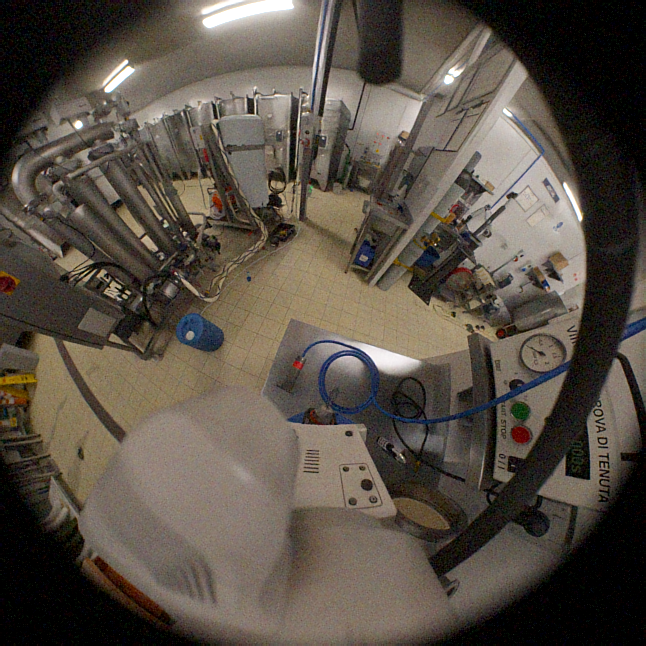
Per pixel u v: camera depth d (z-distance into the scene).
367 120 1.847
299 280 1.503
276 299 1.358
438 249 1.831
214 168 0.871
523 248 0.990
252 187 1.150
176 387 0.837
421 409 0.321
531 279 1.169
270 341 1.176
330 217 2.259
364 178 3.238
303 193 1.653
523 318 1.440
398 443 0.283
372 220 0.982
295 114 1.490
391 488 0.182
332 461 0.057
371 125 1.932
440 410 0.304
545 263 0.851
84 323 0.312
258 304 1.303
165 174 0.553
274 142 1.953
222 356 1.042
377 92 1.203
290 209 2.200
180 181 2.757
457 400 0.278
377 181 3.250
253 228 1.550
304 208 1.872
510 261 1.176
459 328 1.677
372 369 0.364
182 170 2.519
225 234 1.679
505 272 1.446
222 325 1.152
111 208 0.327
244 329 1.177
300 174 2.601
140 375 0.770
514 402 0.088
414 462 0.258
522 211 0.699
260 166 1.008
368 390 0.342
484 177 0.730
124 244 0.504
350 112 1.617
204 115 1.244
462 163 0.375
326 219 2.199
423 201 0.730
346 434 0.083
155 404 0.720
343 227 2.162
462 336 1.621
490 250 1.355
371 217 0.962
